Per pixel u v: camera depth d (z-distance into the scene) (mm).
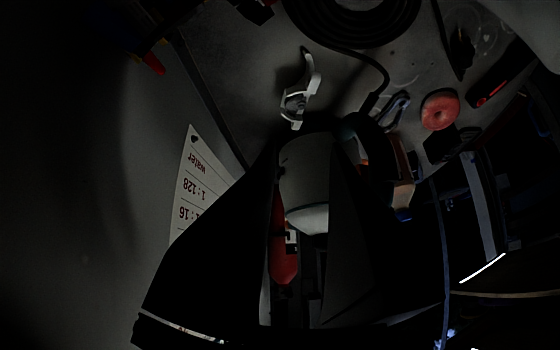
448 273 388
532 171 300
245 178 67
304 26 141
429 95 218
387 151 167
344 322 50
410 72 187
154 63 83
